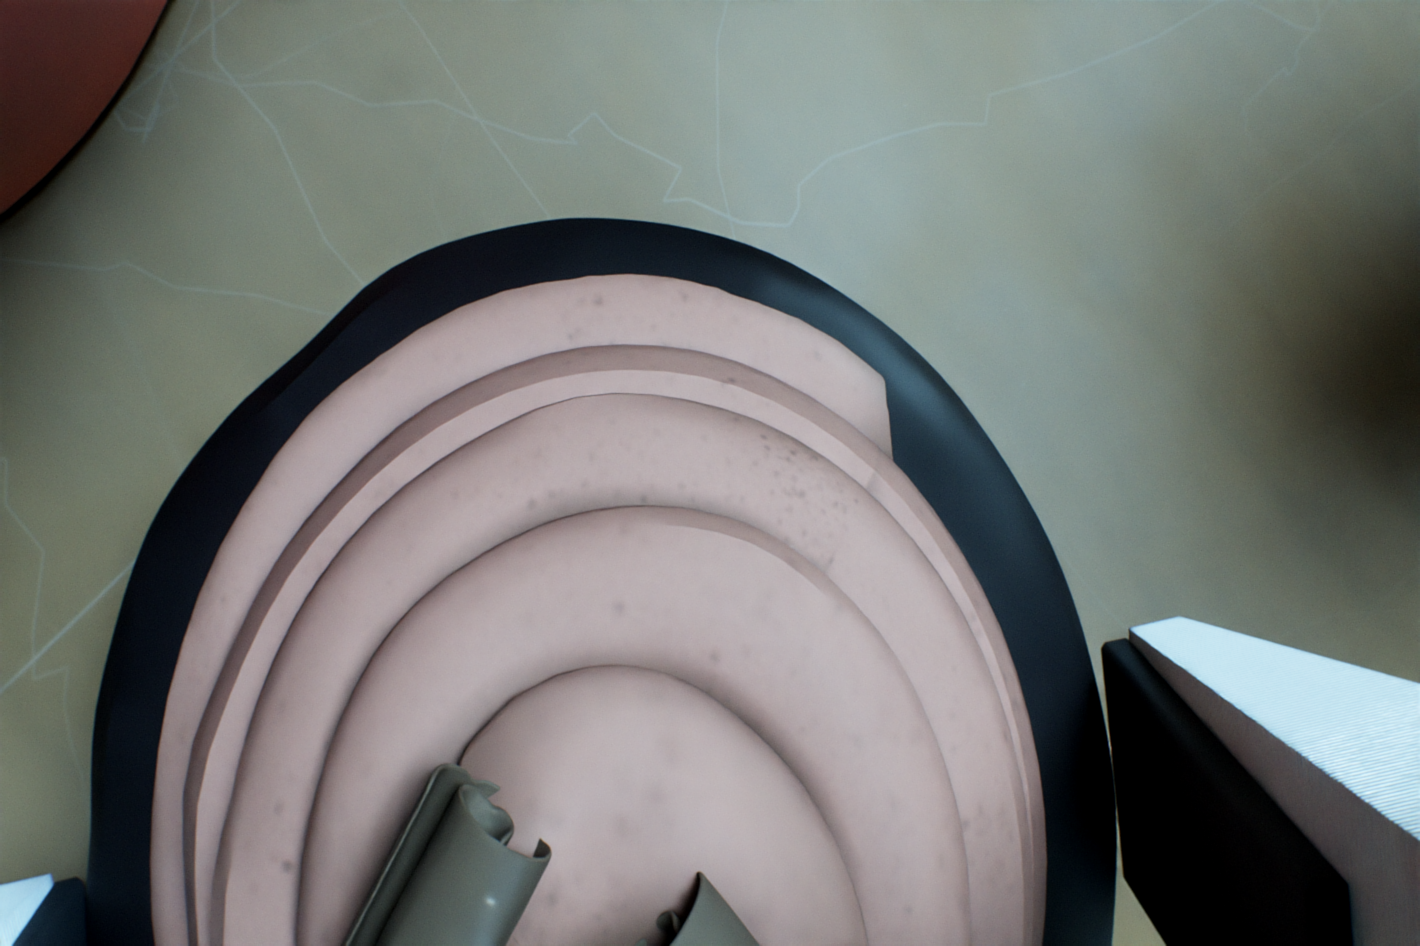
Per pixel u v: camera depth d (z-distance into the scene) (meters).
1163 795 0.094
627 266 0.100
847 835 0.082
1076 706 0.102
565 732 0.076
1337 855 0.074
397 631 0.080
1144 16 0.141
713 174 0.138
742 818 0.078
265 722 0.084
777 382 0.095
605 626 0.079
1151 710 0.094
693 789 0.077
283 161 0.136
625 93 0.138
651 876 0.076
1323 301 0.141
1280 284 0.141
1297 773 0.077
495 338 0.098
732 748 0.078
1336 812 0.073
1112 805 0.103
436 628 0.079
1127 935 0.139
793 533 0.086
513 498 0.084
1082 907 0.101
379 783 0.078
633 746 0.076
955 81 0.139
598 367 0.092
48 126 0.119
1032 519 0.103
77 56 0.113
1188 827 0.090
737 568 0.081
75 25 0.108
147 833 0.097
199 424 0.135
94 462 0.134
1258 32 0.141
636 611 0.079
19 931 0.096
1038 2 0.140
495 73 0.137
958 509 0.100
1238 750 0.085
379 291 0.100
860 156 0.139
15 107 0.107
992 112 0.140
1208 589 0.140
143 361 0.135
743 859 0.077
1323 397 0.141
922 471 0.100
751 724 0.081
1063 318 0.140
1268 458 0.141
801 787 0.080
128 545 0.134
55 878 0.133
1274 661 0.091
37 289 0.134
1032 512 0.103
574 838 0.075
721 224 0.138
